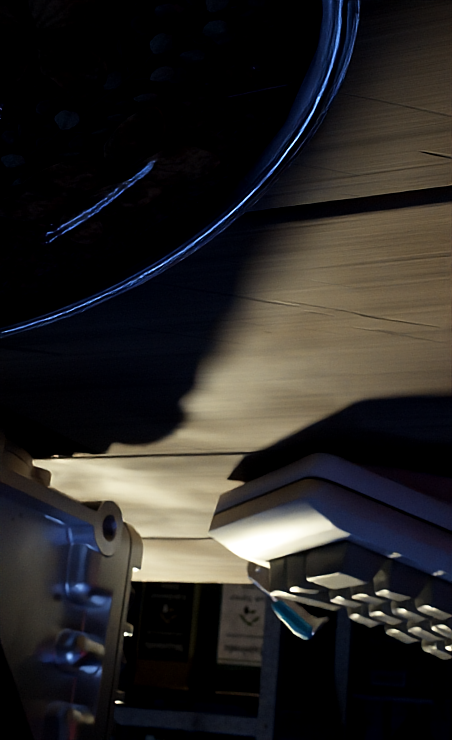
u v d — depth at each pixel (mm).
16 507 393
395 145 191
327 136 190
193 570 757
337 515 379
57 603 410
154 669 2392
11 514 390
